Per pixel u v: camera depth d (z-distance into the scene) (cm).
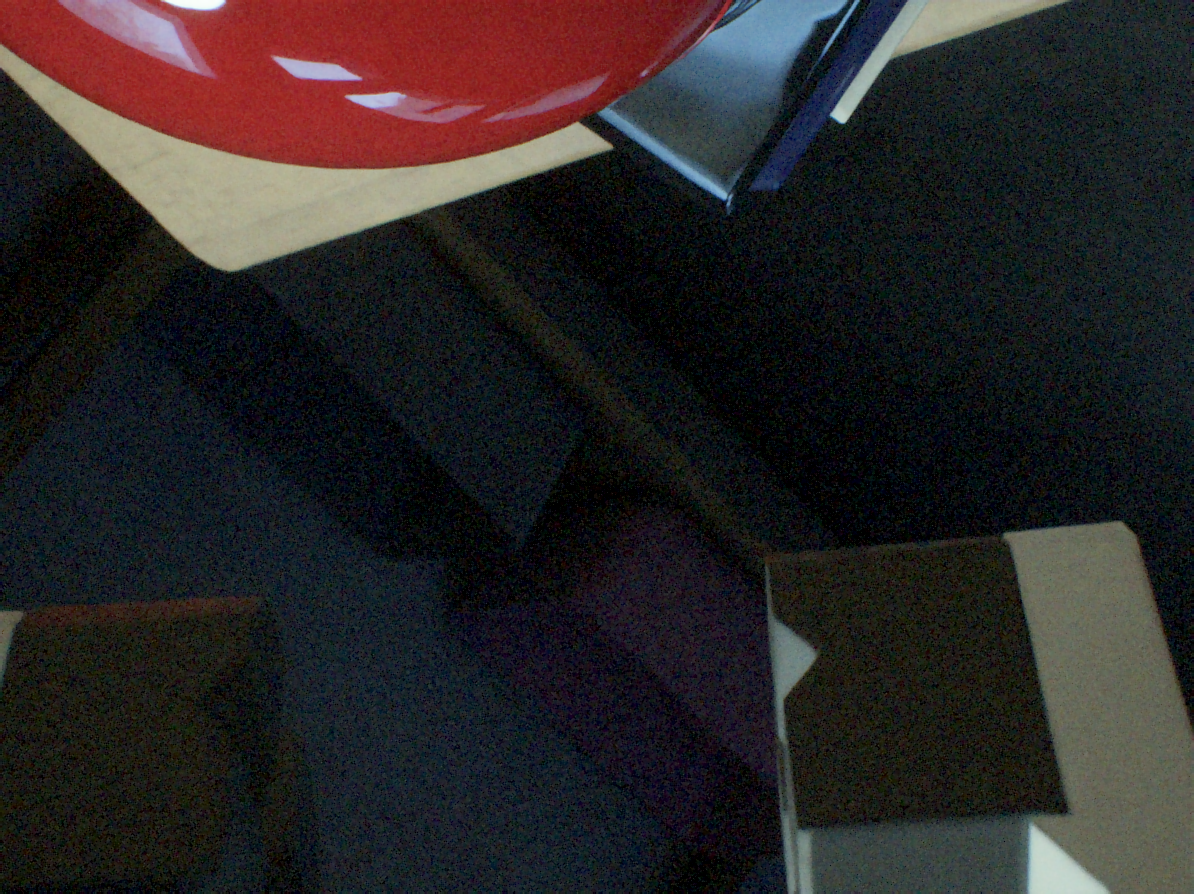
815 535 243.1
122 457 204.7
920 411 219.4
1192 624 222.9
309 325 186.9
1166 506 210.6
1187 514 209.9
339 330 188.5
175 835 9.2
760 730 207.5
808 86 23.9
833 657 9.6
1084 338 198.4
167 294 203.7
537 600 204.1
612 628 200.5
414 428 191.6
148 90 21.1
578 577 202.2
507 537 200.5
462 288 196.3
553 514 217.7
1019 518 224.5
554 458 199.9
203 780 9.4
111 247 205.9
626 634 201.2
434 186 44.3
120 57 20.7
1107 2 167.8
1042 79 177.2
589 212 222.9
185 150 48.2
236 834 9.4
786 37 23.5
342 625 214.7
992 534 229.1
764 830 222.8
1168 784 8.9
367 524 213.3
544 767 224.8
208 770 9.4
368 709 215.3
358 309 189.8
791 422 232.7
